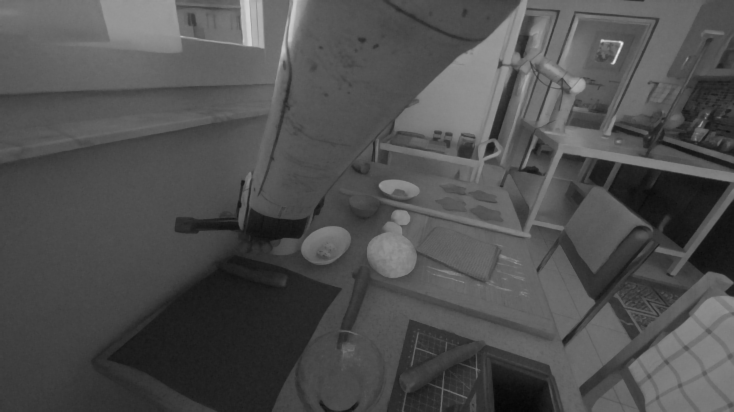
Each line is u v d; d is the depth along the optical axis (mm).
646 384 553
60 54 295
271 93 683
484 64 1511
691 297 529
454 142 1629
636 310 1620
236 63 533
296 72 105
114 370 360
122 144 368
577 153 1845
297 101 116
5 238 279
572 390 408
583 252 849
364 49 83
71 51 303
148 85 391
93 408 403
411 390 367
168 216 459
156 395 341
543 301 551
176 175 456
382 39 79
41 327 324
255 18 577
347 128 124
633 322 1529
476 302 529
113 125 337
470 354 427
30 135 274
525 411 193
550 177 1954
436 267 613
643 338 595
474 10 70
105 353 378
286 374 383
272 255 614
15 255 289
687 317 537
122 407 449
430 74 97
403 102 112
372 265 571
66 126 314
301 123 125
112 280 394
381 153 1809
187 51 434
